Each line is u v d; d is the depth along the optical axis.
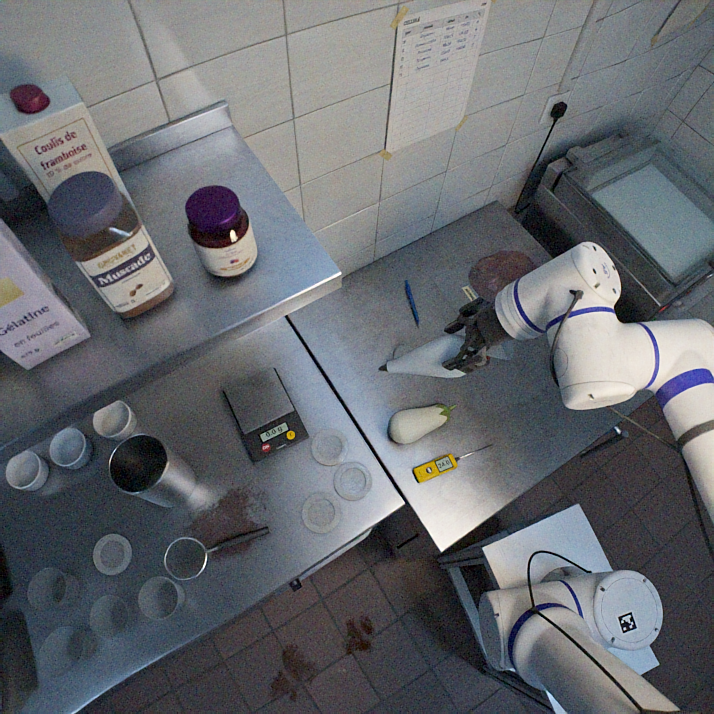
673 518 1.886
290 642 1.659
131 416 1.025
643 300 1.219
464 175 1.250
